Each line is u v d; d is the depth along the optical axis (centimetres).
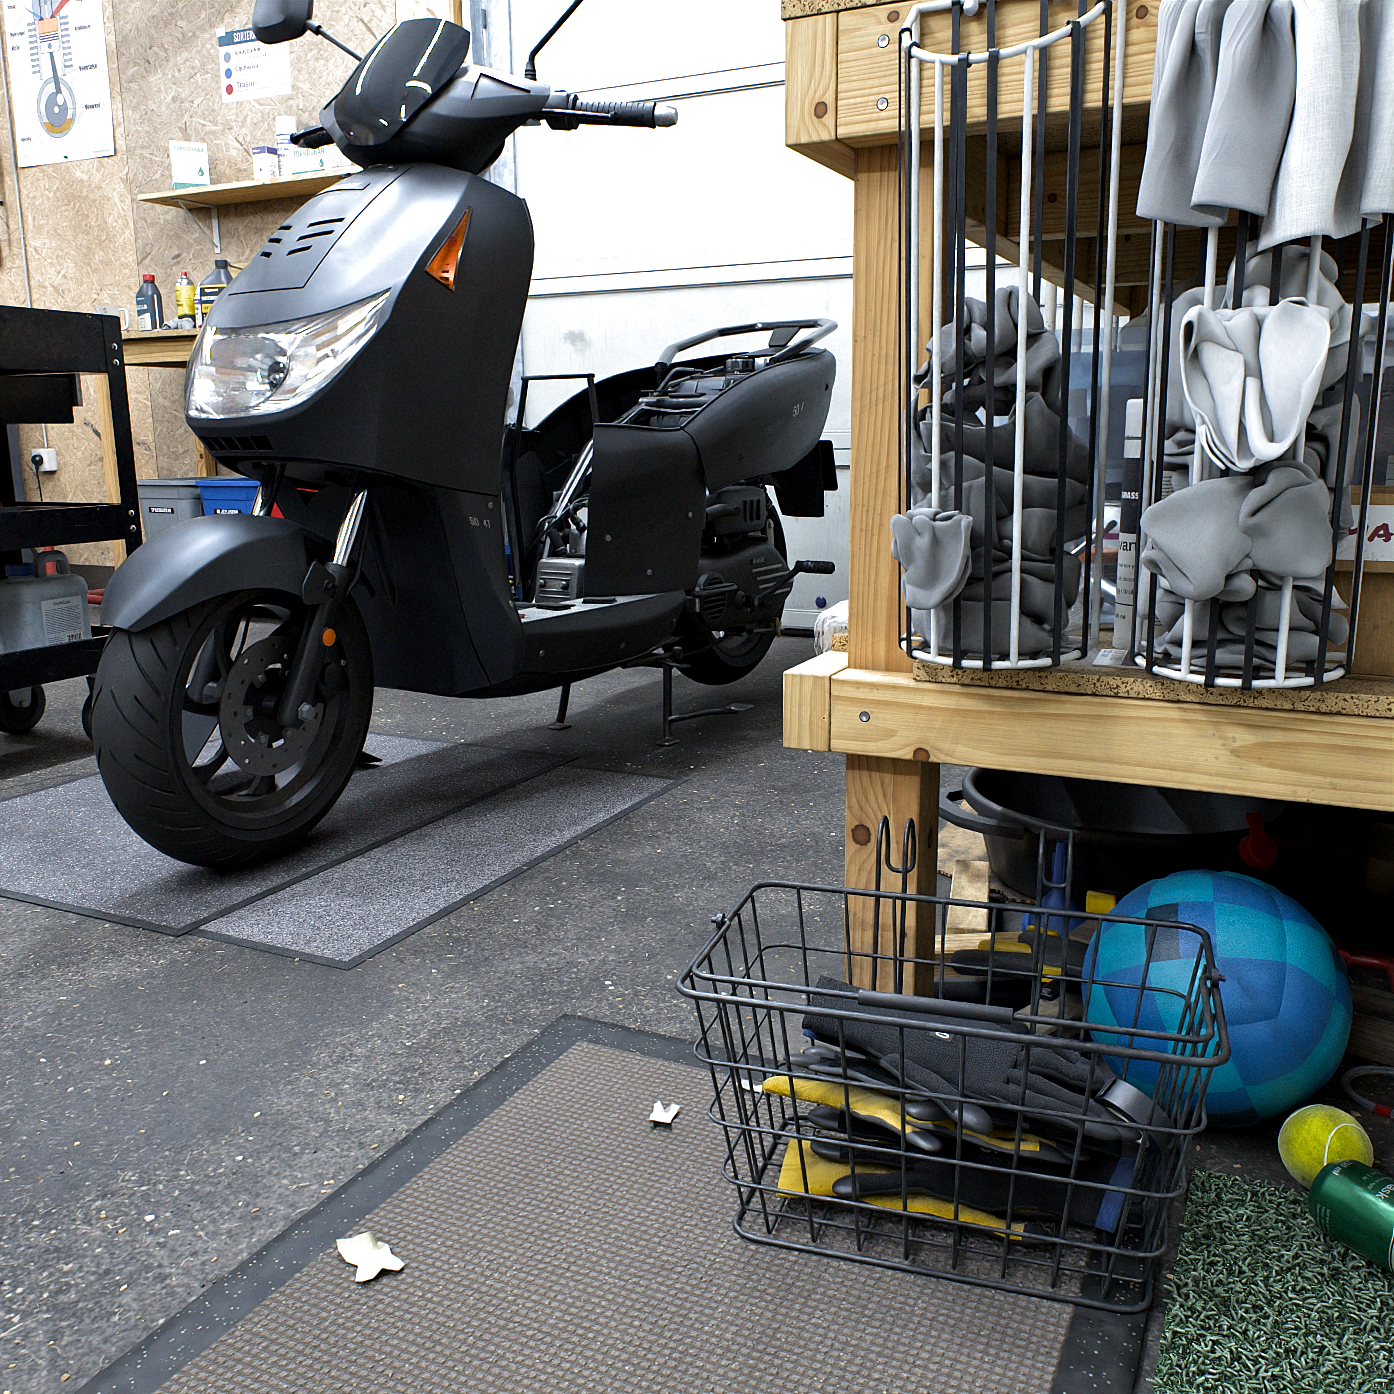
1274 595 86.5
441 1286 86.7
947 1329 82.0
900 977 104.0
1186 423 87.4
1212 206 78.6
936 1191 90.7
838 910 155.1
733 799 202.1
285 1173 101.1
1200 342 80.9
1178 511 83.7
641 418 278.4
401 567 188.8
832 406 342.2
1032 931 128.1
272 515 385.5
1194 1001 90.2
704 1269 88.1
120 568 153.8
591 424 266.6
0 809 200.0
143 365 412.6
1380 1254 85.5
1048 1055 90.9
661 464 219.1
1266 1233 91.6
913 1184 91.3
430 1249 90.6
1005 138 141.3
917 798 111.4
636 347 364.6
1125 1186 90.1
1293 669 97.9
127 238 442.1
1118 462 156.8
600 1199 96.3
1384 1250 85.1
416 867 171.6
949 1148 93.6
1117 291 233.1
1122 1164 92.7
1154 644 96.1
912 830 106.3
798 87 100.0
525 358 381.6
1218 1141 104.2
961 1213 90.5
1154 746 97.5
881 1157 94.2
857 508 108.8
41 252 462.1
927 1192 91.0
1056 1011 117.0
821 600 353.8
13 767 226.3
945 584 91.9
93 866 173.1
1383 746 90.4
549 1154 102.4
